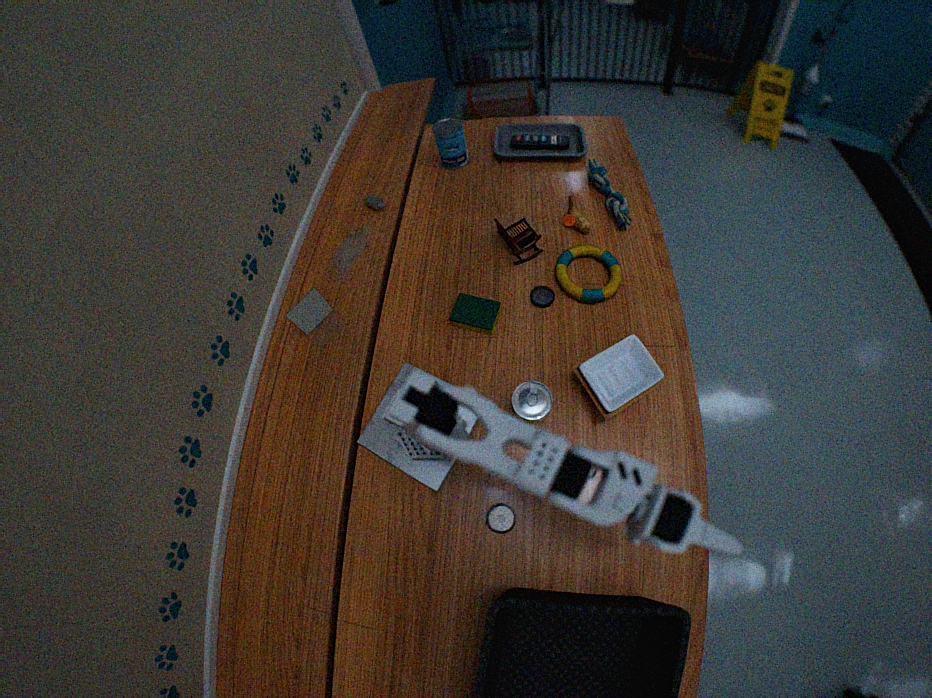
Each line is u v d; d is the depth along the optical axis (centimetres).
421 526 51.8
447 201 79.0
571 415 55.1
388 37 112.3
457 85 234.4
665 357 56.0
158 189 41.9
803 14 108.9
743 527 100.8
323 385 65.1
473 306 63.4
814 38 118.3
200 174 49.9
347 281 74.5
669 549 22.5
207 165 51.1
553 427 54.8
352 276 74.8
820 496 96.2
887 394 101.4
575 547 46.9
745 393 120.4
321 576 50.7
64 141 24.9
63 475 27.8
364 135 99.2
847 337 117.5
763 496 103.3
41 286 25.6
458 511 51.9
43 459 25.3
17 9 12.6
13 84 15.9
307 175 82.7
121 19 25.9
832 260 134.4
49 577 22.3
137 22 28.6
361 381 64.5
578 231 69.5
